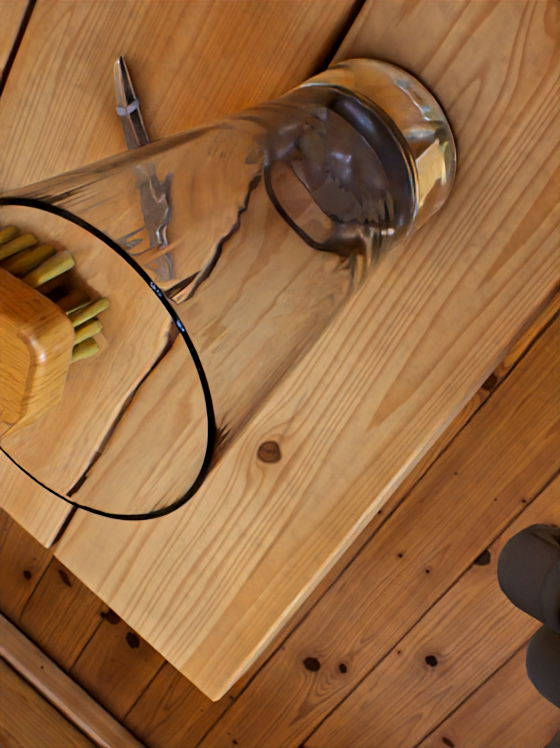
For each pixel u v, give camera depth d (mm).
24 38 564
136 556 688
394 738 1837
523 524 1561
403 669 1765
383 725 1835
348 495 601
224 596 671
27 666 2088
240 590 664
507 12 462
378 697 1813
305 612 1800
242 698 1947
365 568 1711
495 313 521
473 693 1728
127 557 692
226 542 652
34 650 2105
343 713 1861
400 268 532
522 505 1549
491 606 1643
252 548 646
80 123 572
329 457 596
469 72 479
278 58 512
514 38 465
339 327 559
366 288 544
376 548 1686
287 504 621
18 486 705
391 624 1737
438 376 548
